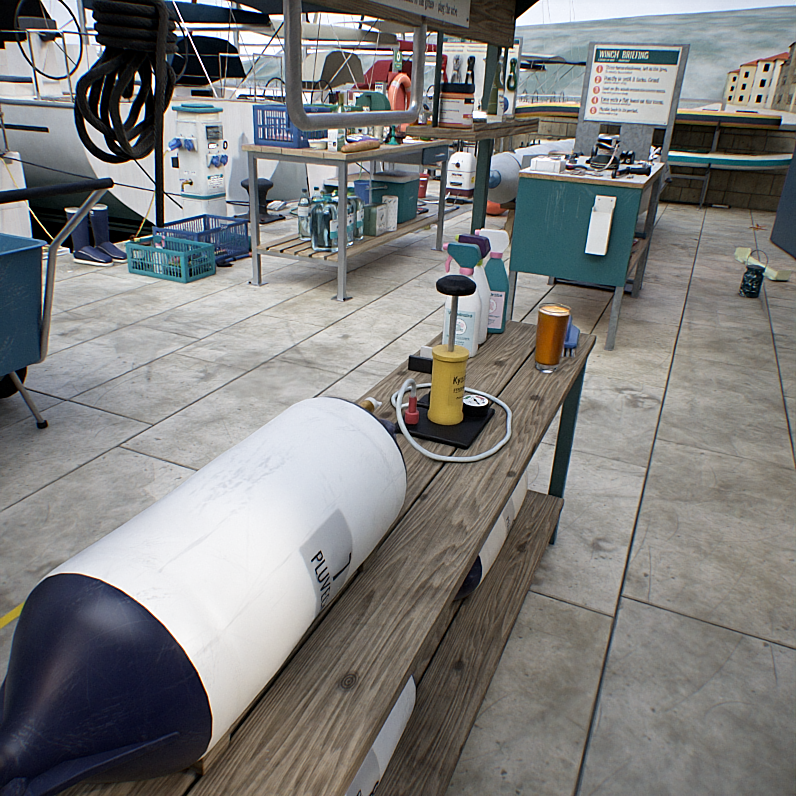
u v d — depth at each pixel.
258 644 0.591
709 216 7.778
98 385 2.886
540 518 1.836
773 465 2.514
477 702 1.278
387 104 7.655
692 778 1.343
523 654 1.617
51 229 8.957
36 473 2.236
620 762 1.367
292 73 0.834
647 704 1.501
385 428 0.862
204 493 0.674
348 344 3.464
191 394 2.841
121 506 2.089
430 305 4.141
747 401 3.041
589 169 3.541
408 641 0.780
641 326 3.956
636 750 1.394
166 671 0.519
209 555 0.592
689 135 8.411
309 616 0.673
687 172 8.568
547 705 1.486
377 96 7.507
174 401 2.773
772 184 8.251
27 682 0.512
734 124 7.484
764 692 1.546
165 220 8.050
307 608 0.663
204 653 0.538
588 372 3.267
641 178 3.355
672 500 2.264
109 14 0.528
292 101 0.848
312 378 3.051
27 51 8.746
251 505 0.664
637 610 1.773
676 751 1.396
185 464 2.331
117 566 0.554
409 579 0.878
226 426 2.597
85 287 4.150
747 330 3.977
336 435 0.805
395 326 3.754
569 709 1.479
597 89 4.365
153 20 0.530
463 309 1.557
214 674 0.542
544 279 4.836
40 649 0.520
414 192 5.265
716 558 1.989
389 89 8.265
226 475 0.709
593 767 1.354
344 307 4.025
